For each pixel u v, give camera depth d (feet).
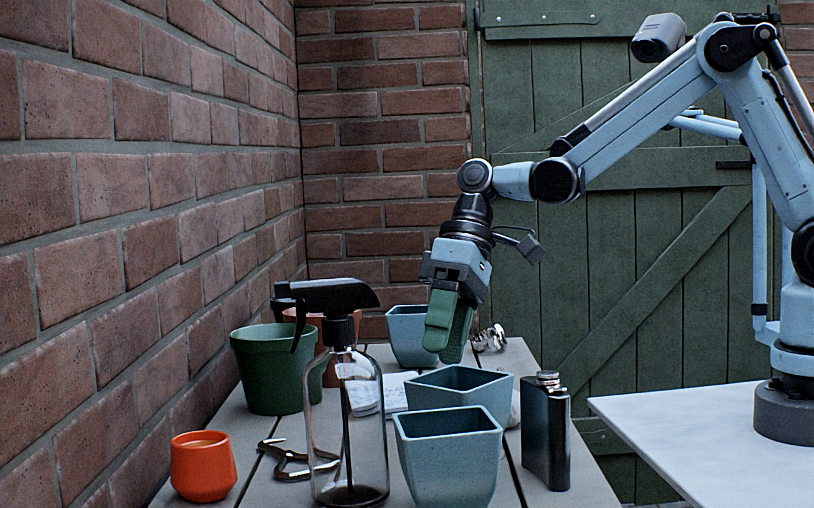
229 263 4.638
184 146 3.822
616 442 8.128
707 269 8.027
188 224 3.797
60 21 2.383
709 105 7.870
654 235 7.997
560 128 7.836
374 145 7.925
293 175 7.350
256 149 5.665
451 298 3.422
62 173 2.400
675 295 8.053
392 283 8.053
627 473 8.235
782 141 3.115
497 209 7.979
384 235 8.000
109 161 2.808
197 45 4.111
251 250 5.296
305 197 7.967
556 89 7.864
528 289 8.053
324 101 7.876
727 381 8.145
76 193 2.518
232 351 4.615
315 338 3.884
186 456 2.788
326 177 7.956
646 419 3.543
